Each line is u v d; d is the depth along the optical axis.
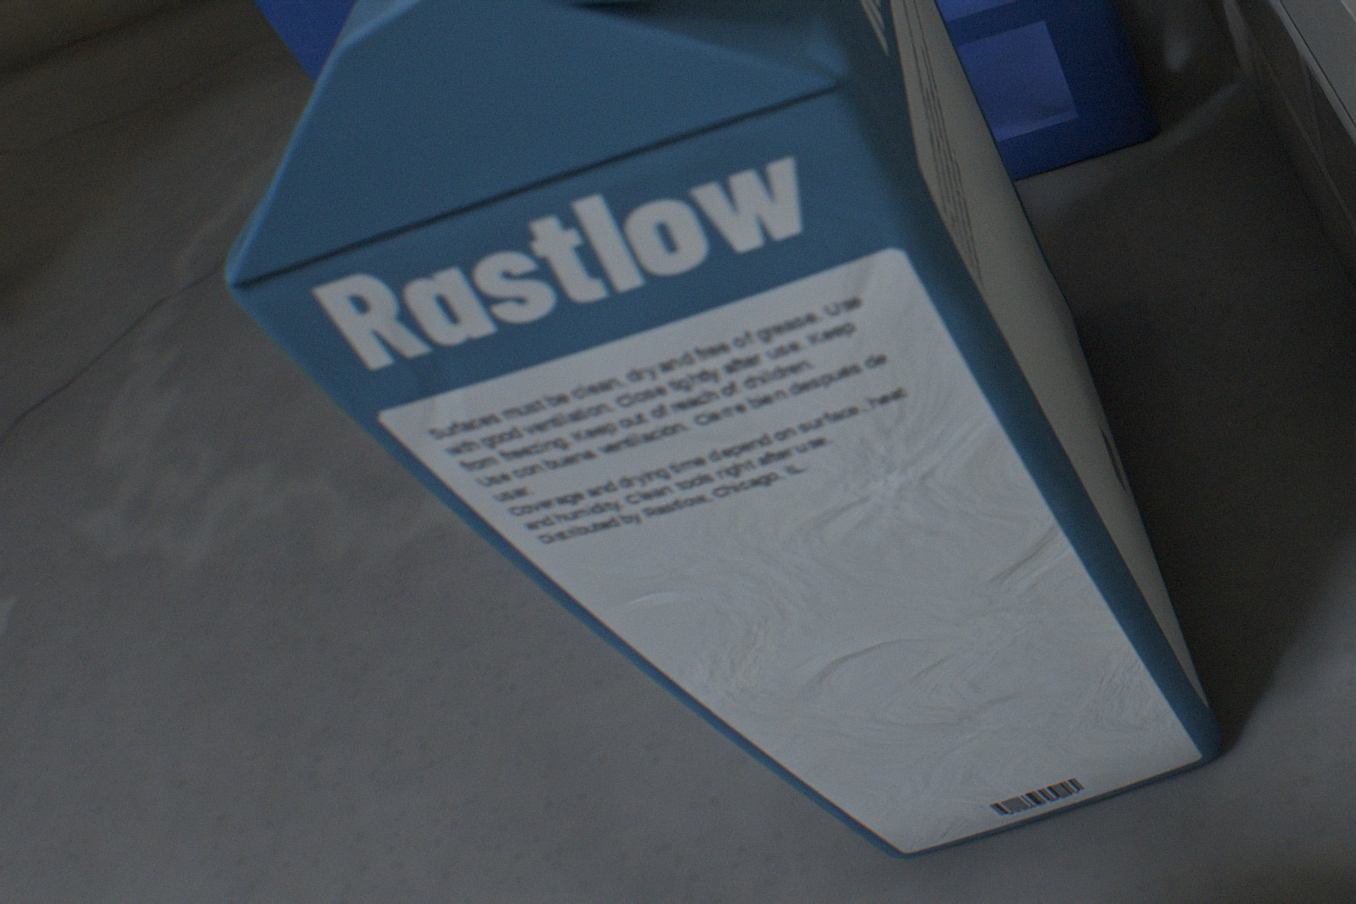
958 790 0.325
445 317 0.182
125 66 0.919
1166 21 0.699
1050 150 0.601
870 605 0.255
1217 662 0.398
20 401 0.589
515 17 0.161
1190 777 0.367
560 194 0.177
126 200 0.743
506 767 0.392
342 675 0.428
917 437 0.230
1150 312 0.528
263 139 0.771
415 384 0.187
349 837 0.372
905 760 0.304
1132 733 0.334
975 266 0.253
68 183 0.779
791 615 0.250
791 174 0.188
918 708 0.288
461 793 0.385
